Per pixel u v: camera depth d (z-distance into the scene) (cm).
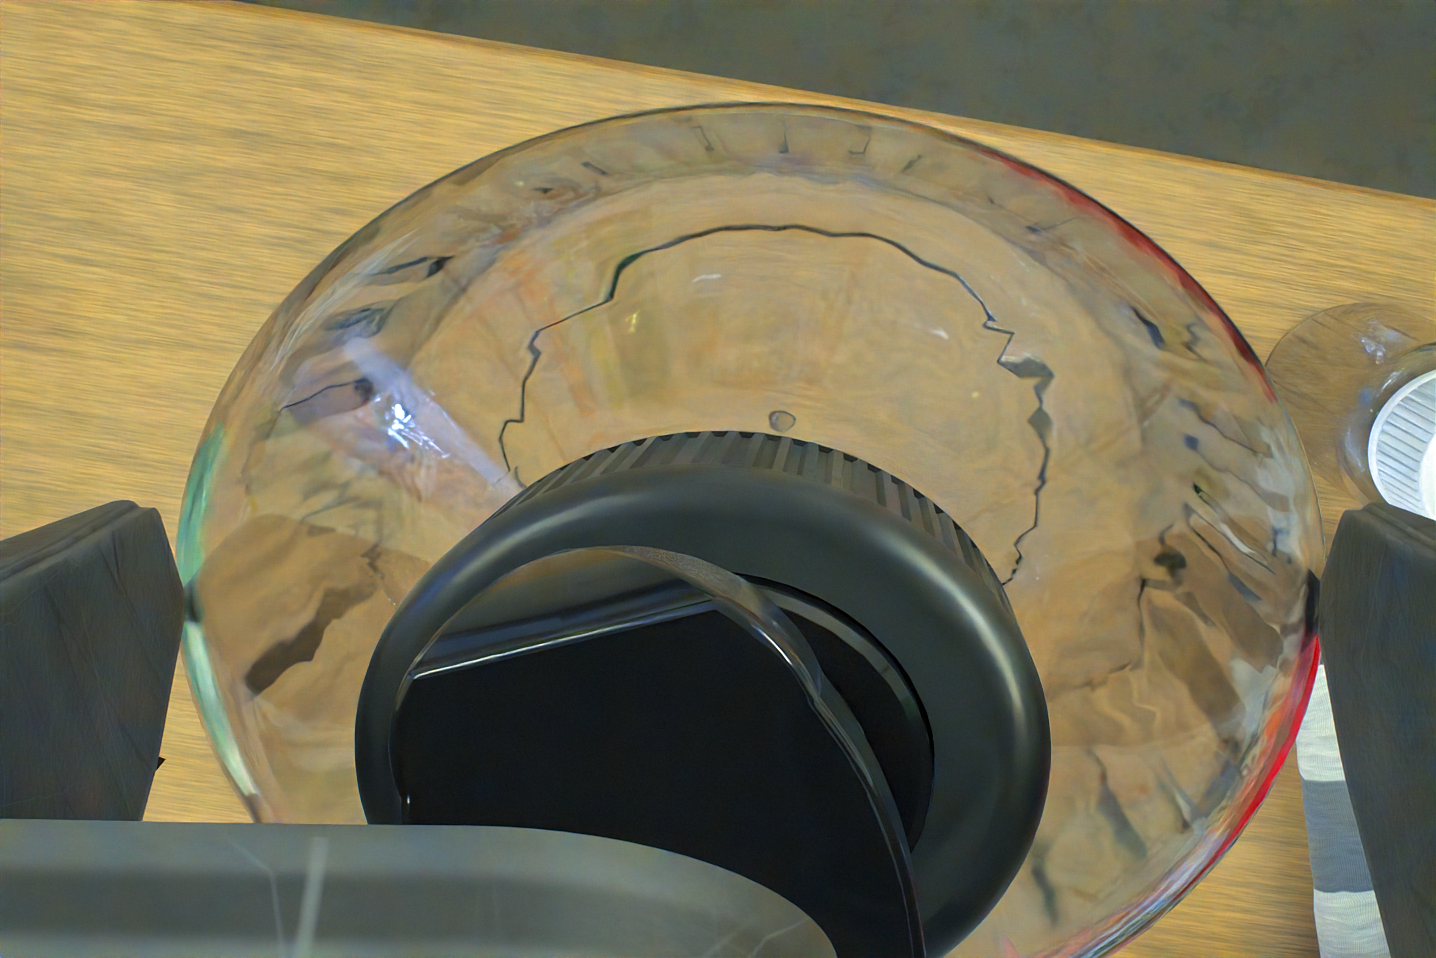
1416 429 38.8
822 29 118.5
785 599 11.1
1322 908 47.8
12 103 44.3
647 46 118.3
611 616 9.2
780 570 11.4
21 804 12.8
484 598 9.5
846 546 11.3
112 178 44.7
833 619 11.2
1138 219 45.7
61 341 45.4
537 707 9.2
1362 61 119.9
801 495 11.4
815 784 9.3
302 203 45.0
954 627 11.4
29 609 12.9
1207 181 45.6
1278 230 45.8
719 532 11.3
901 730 11.2
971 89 119.5
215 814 47.6
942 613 11.4
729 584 9.5
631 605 9.2
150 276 45.2
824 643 11.1
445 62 44.5
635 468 11.6
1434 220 45.9
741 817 9.3
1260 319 46.2
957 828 11.5
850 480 12.4
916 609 11.4
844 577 11.3
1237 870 48.7
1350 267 46.1
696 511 11.3
